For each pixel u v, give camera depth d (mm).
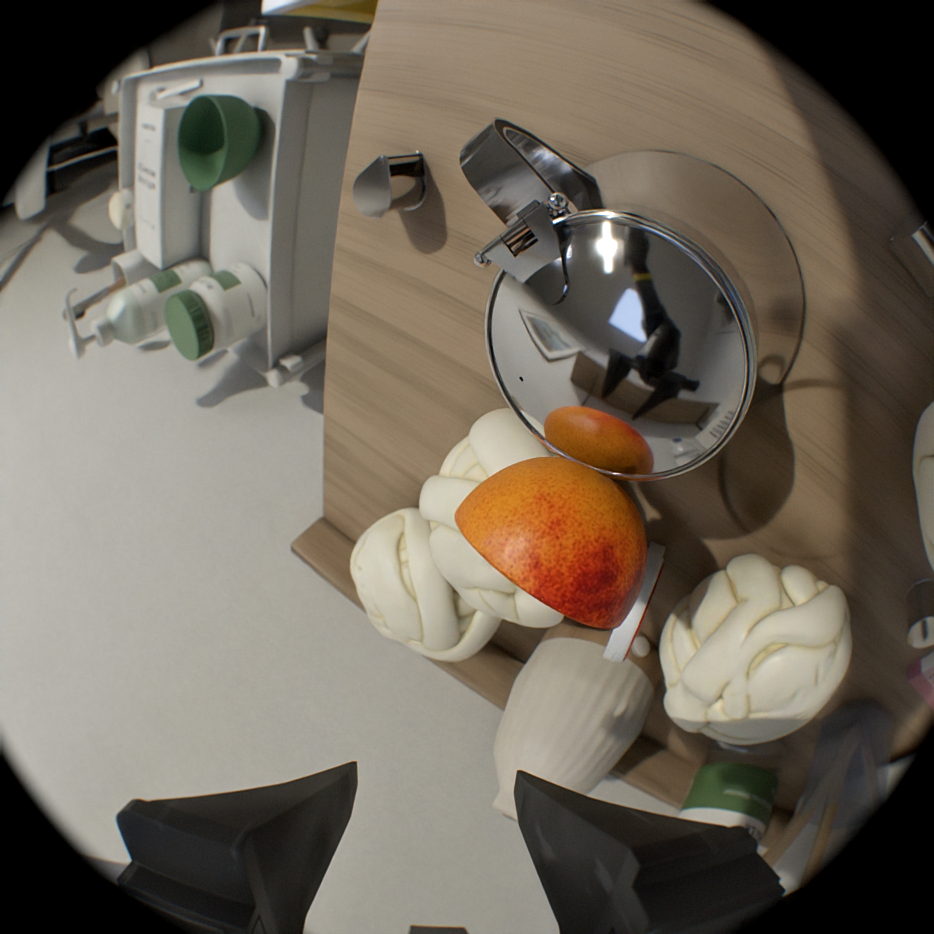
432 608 309
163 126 315
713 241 121
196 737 328
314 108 311
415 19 153
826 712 250
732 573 209
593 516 139
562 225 115
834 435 170
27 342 577
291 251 409
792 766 303
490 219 212
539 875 94
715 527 238
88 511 433
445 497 231
